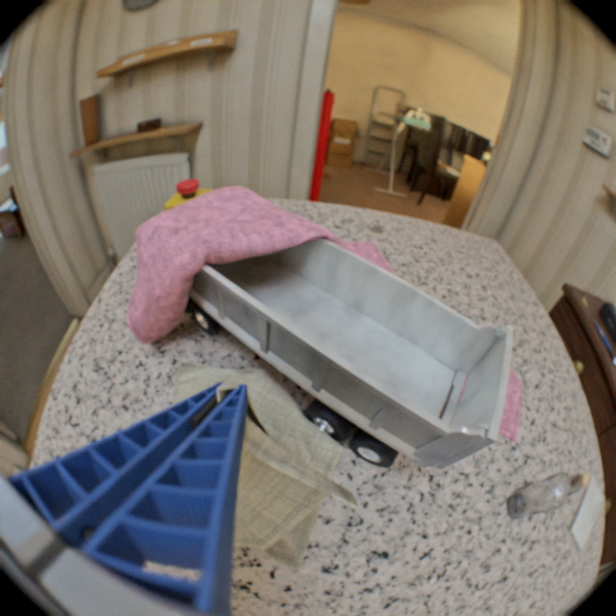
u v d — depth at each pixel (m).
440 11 1.023
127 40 0.419
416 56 2.110
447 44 1.821
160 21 0.397
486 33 1.038
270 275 0.262
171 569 0.107
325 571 0.128
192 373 0.215
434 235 0.501
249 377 0.221
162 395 0.219
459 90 2.357
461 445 0.115
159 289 0.186
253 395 0.213
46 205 0.674
